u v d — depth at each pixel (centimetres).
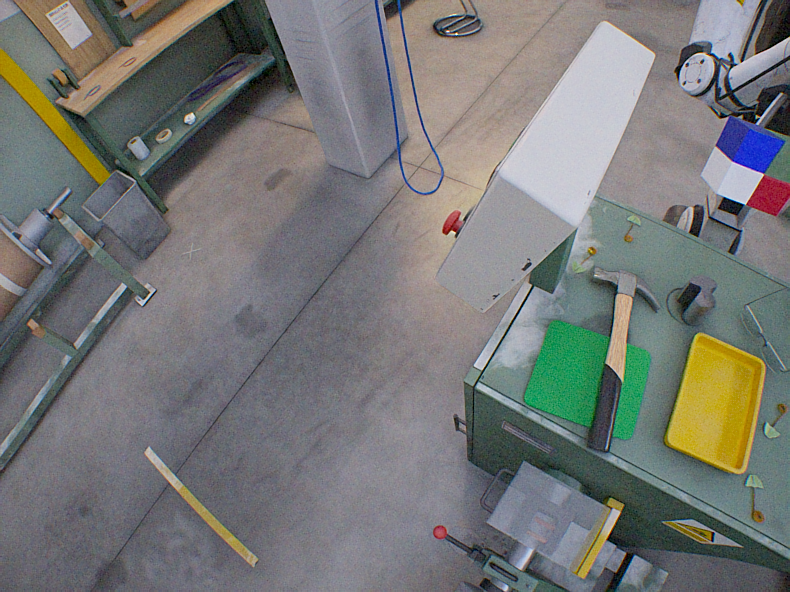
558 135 38.8
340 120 195.2
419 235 201.3
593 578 111.2
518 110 234.4
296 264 206.3
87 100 177.7
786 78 37.4
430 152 228.1
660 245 74.7
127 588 140.5
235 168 253.6
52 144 202.2
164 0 214.4
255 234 221.6
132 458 170.4
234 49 276.7
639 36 261.1
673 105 218.6
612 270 74.2
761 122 39.0
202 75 266.9
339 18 153.6
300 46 165.4
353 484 151.1
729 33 55.3
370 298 189.2
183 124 241.4
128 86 226.2
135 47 200.3
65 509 162.0
